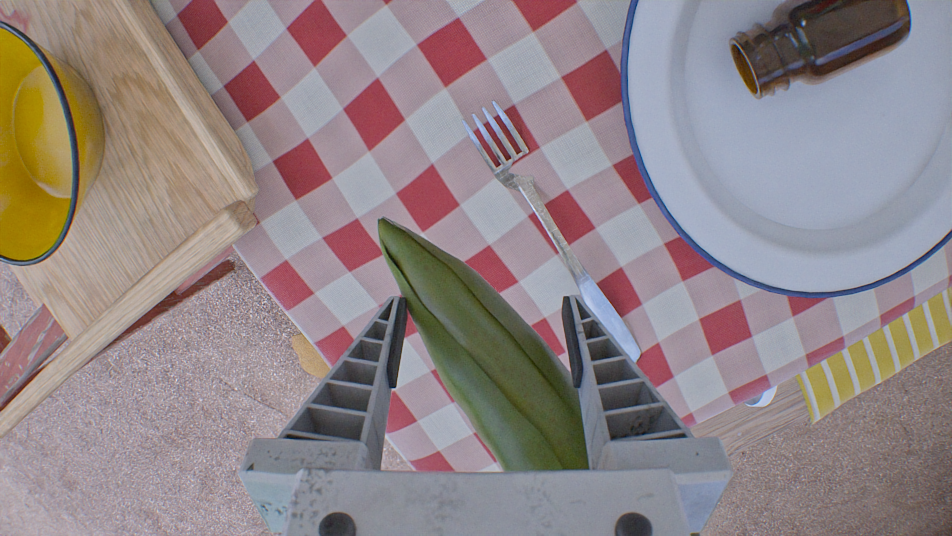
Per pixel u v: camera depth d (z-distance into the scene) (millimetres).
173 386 1424
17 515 1925
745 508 1322
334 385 138
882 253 289
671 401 365
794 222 306
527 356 158
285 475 109
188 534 1691
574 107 305
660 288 339
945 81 257
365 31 304
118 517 1740
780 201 303
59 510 1820
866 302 317
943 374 1099
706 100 288
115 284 370
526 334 162
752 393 354
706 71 282
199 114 301
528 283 350
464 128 318
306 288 370
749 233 300
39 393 404
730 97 286
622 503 86
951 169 266
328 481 92
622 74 273
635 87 277
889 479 1235
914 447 1187
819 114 280
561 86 302
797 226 307
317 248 359
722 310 338
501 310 165
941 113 264
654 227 325
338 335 380
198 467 1537
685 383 359
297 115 328
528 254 342
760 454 1250
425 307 167
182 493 1603
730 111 288
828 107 277
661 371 360
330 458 113
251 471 110
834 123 280
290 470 110
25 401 413
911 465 1209
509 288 353
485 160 317
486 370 157
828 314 325
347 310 374
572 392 156
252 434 1443
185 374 1399
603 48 290
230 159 309
